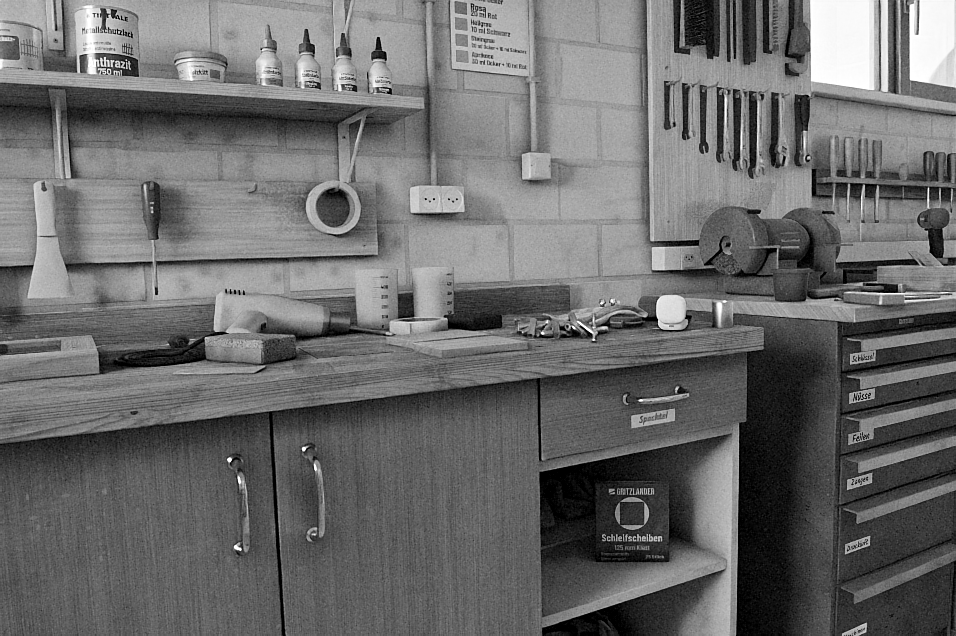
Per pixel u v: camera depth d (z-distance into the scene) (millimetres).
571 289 1820
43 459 805
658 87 1868
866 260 2293
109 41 1174
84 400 790
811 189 2218
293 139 1474
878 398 1526
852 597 1530
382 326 1445
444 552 1054
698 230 1964
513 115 1712
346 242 1518
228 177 1420
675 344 1191
